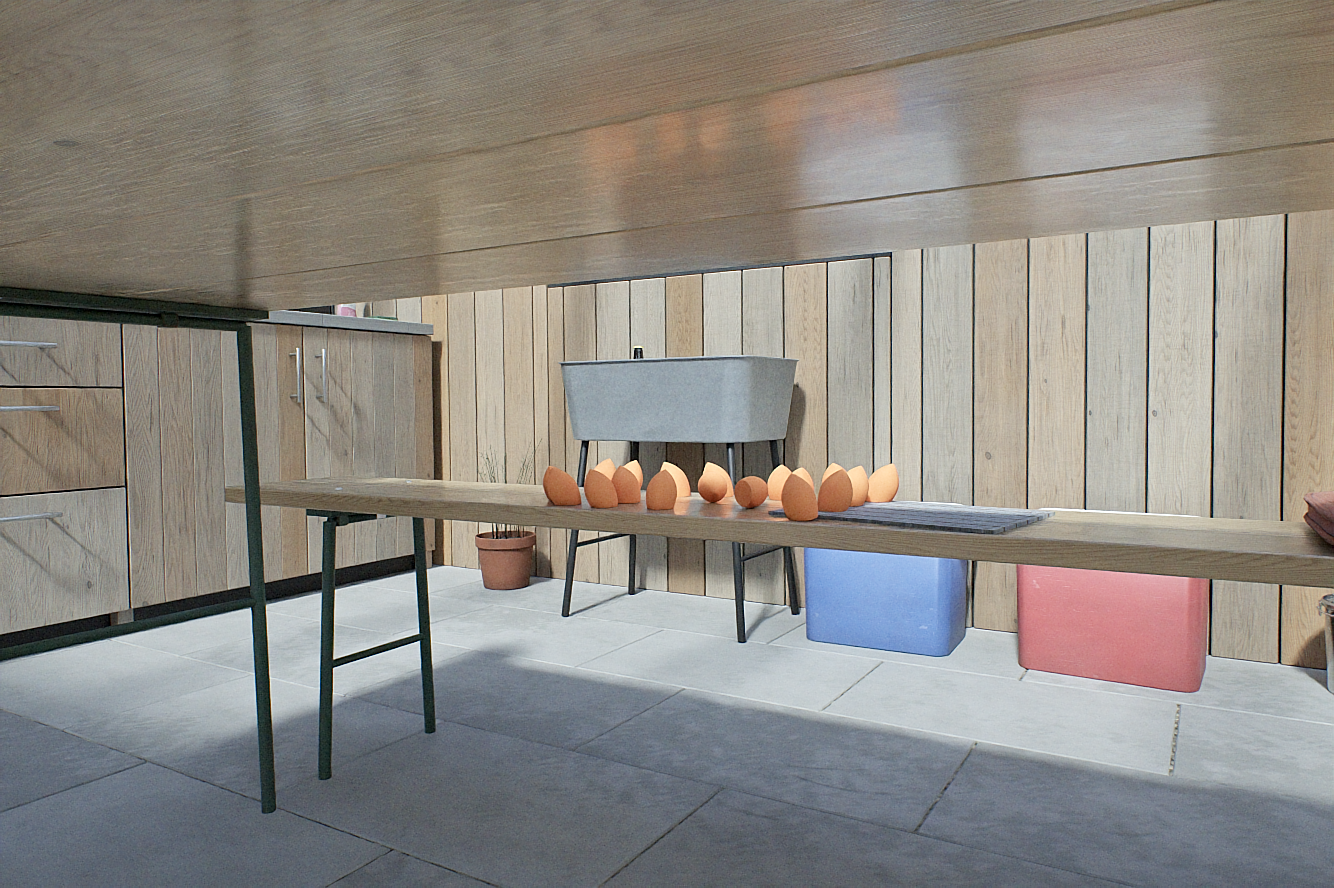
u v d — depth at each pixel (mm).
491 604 2729
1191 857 1191
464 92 394
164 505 2472
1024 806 1344
